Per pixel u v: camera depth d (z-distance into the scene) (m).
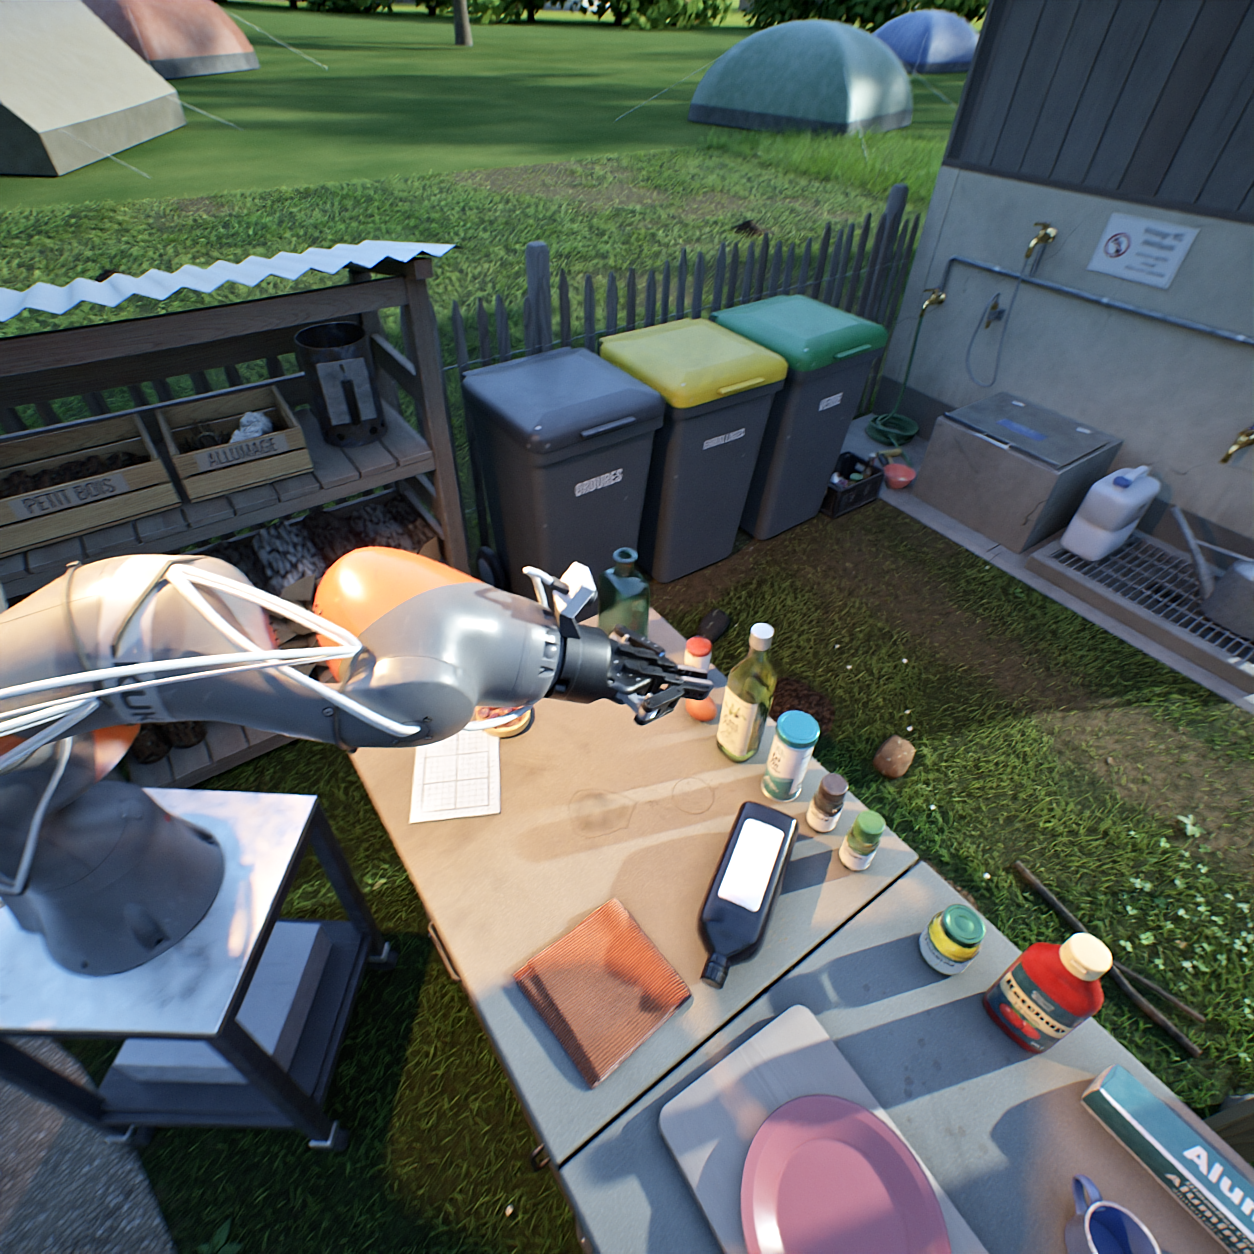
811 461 2.841
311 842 1.297
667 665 0.722
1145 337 2.780
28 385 1.642
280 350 1.909
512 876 0.993
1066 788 2.144
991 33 2.845
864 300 3.409
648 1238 0.716
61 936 0.989
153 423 1.830
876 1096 0.810
